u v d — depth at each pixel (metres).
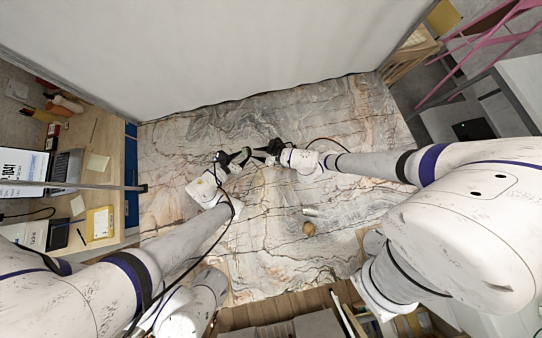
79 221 0.758
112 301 0.171
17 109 0.848
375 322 1.227
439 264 0.149
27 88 0.903
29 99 0.909
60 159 0.853
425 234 0.147
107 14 0.446
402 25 0.720
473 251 0.116
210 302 0.586
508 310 0.109
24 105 0.881
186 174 0.885
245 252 0.776
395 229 0.187
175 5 0.474
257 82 0.905
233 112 0.970
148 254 0.241
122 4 0.438
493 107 1.587
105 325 0.158
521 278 0.104
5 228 0.620
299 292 1.432
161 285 0.504
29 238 0.625
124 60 0.594
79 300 0.151
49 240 0.687
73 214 0.781
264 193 0.843
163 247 0.278
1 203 0.711
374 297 0.444
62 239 0.732
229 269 0.760
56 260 0.223
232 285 0.743
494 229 0.120
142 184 0.869
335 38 0.715
